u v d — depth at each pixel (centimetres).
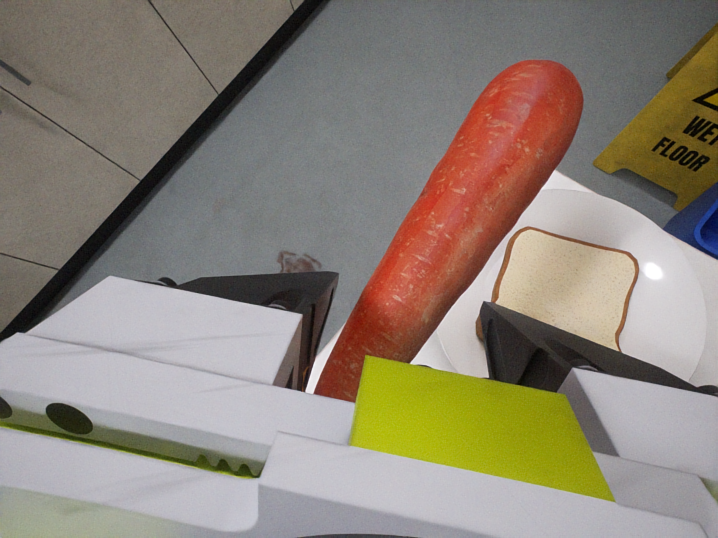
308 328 9.2
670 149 90.9
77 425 5.2
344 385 12.0
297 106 132.2
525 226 32.2
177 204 132.4
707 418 6.6
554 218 31.7
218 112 137.1
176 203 132.6
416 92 124.1
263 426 5.1
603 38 115.5
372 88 127.8
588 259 29.8
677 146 89.5
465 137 12.7
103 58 94.8
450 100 120.9
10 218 101.6
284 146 129.2
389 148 121.1
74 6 84.9
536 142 11.9
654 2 115.0
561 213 31.5
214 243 125.6
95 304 6.9
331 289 12.2
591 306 29.0
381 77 128.2
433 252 11.8
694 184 92.6
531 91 12.1
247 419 5.1
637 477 5.2
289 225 121.6
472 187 11.9
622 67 112.2
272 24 124.7
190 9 102.9
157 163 131.1
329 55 134.8
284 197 124.4
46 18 82.7
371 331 11.9
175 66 109.2
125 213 133.9
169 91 112.4
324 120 128.6
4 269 108.7
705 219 69.7
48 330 6.1
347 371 12.0
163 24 100.2
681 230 79.5
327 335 110.6
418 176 116.8
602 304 28.8
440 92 122.3
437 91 122.6
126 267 130.3
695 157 88.6
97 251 134.5
